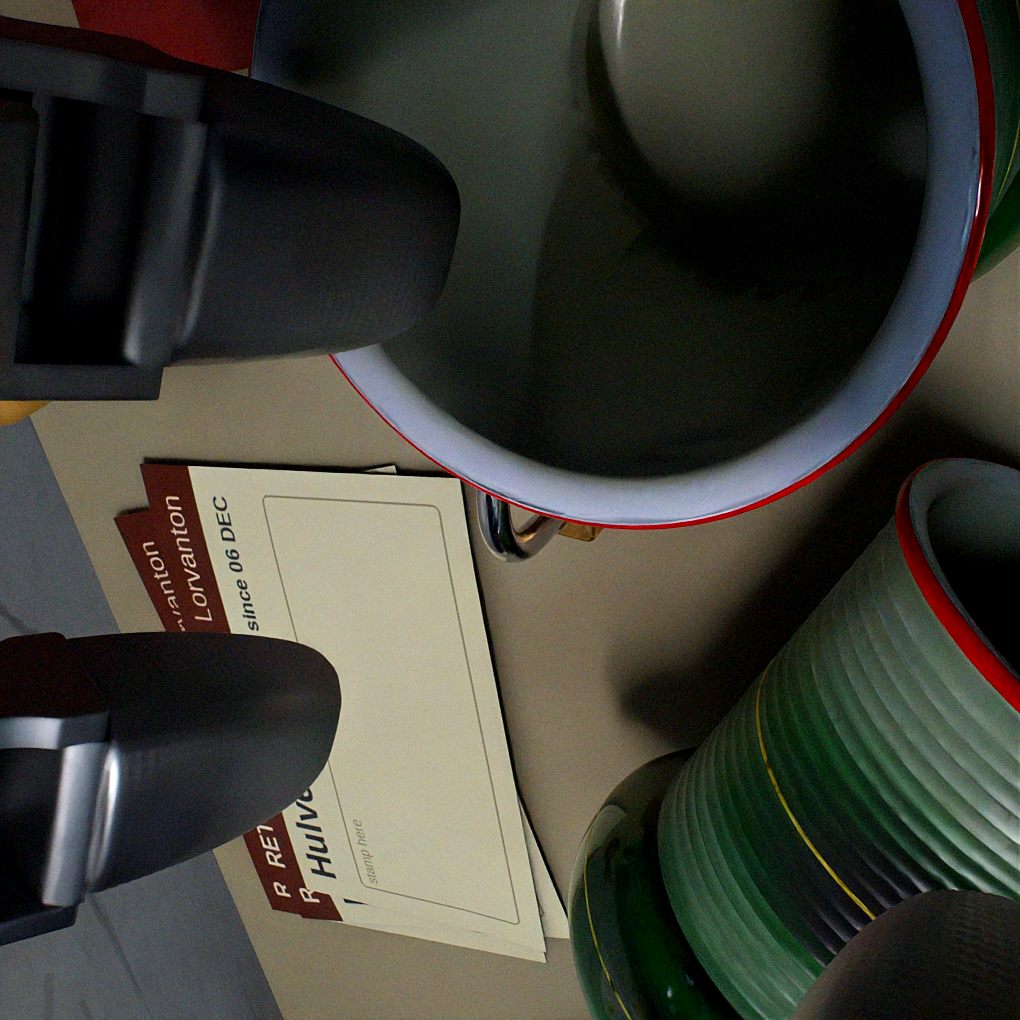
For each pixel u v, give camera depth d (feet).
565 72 0.686
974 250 0.380
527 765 1.093
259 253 0.325
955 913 0.248
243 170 0.313
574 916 0.791
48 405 1.181
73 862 0.391
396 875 1.220
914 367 0.403
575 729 1.049
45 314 0.342
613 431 0.525
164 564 1.186
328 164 0.332
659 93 0.766
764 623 0.919
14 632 1.516
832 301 0.645
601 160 0.718
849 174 0.735
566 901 1.145
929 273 0.389
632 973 0.732
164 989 1.684
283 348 0.350
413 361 0.518
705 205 0.783
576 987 1.190
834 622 0.678
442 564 1.019
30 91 0.282
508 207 0.623
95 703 0.374
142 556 1.196
